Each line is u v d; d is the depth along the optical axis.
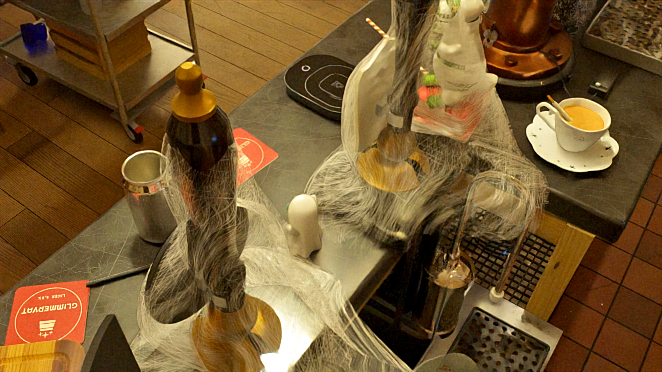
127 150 2.495
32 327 0.743
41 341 0.730
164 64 2.558
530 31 1.026
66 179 2.381
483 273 1.302
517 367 1.028
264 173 0.926
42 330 0.740
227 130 0.457
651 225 2.296
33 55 2.582
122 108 2.349
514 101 1.054
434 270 0.936
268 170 0.931
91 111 2.649
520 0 0.987
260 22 3.134
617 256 2.195
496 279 1.289
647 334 1.986
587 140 0.921
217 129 0.448
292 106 1.031
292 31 3.087
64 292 0.777
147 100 2.490
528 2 0.985
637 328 2.000
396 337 1.424
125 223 0.856
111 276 0.788
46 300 0.768
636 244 2.234
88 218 2.254
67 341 0.705
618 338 1.974
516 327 1.075
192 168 0.457
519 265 1.322
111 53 2.428
